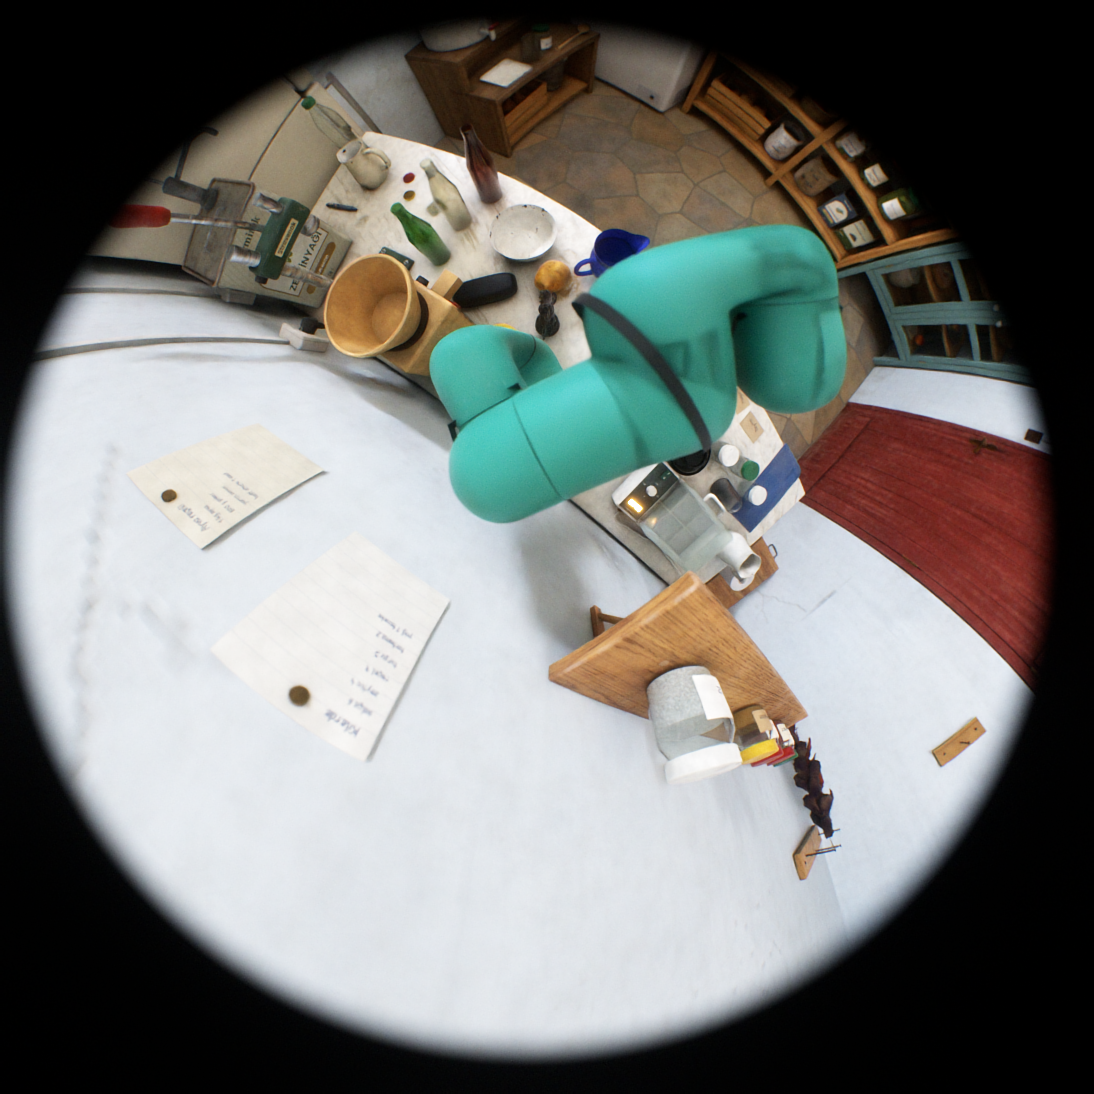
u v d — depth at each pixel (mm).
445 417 589
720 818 202
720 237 57
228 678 79
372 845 70
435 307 356
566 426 125
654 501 643
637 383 109
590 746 205
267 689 90
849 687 534
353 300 297
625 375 110
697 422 115
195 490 109
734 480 656
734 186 488
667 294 76
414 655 170
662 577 859
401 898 54
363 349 337
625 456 133
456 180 301
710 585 1199
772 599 1087
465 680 186
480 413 207
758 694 248
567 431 125
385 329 363
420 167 267
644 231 794
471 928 52
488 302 477
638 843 139
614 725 243
